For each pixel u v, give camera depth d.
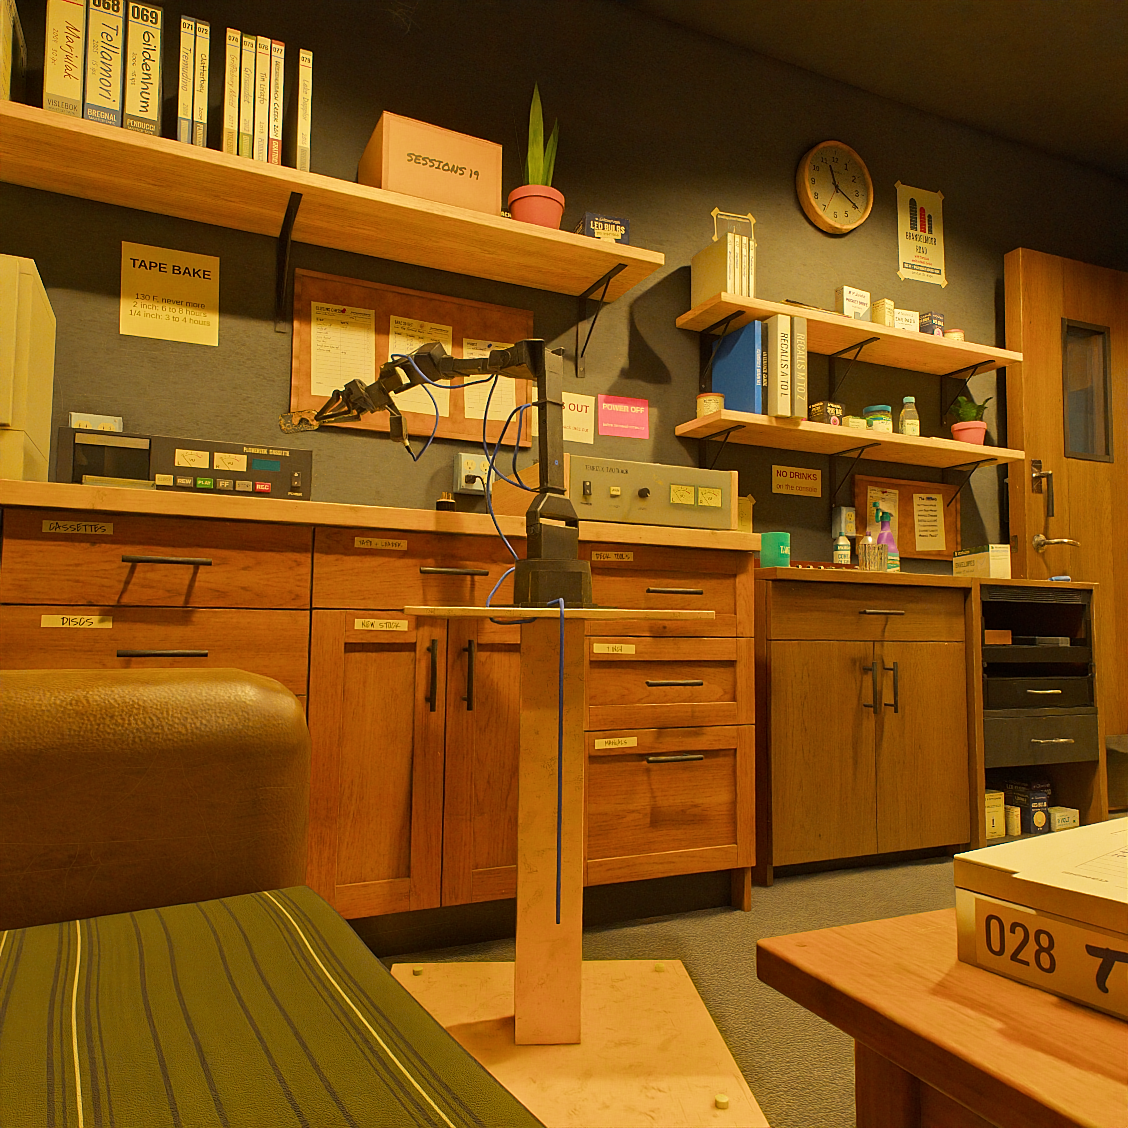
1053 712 2.543
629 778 1.822
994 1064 0.435
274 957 0.461
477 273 2.353
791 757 2.167
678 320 2.629
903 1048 0.480
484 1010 1.397
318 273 2.179
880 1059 0.553
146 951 0.468
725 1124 1.090
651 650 1.855
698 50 2.744
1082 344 3.452
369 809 1.591
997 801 2.494
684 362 2.651
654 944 1.731
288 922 0.515
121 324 1.999
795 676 2.188
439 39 2.376
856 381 2.942
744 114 2.807
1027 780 2.710
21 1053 0.360
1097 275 3.236
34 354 1.576
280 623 1.537
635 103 2.633
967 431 2.937
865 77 2.970
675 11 2.665
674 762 1.871
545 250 2.204
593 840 1.778
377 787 1.600
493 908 1.744
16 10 1.822
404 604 1.634
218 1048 0.363
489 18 2.443
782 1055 1.292
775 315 2.485
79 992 0.417
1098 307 3.227
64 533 1.407
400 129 2.018
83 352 1.964
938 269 3.137
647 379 2.591
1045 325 3.113
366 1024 0.386
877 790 2.277
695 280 2.624
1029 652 2.530
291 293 2.166
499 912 1.748
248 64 1.878
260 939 0.486
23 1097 0.327
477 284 2.378
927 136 3.154
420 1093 0.330
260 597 1.526
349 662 1.592
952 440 2.841
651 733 1.842
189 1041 0.369
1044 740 2.520
